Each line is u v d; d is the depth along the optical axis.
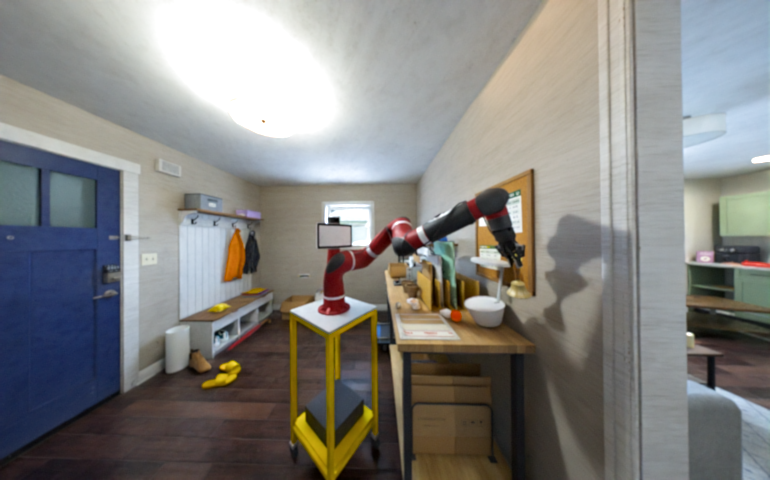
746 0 0.741
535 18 0.772
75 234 1.297
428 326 0.924
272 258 3.302
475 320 0.952
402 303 1.267
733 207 2.799
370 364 1.845
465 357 1.431
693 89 1.192
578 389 0.616
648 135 0.469
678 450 0.463
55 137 1.220
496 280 1.021
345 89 1.169
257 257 3.012
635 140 0.475
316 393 1.506
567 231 0.648
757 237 2.761
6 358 1.054
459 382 0.966
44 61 0.970
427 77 1.086
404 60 0.981
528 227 0.799
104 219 1.434
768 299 2.428
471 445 0.943
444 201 1.859
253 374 1.722
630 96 0.477
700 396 0.822
